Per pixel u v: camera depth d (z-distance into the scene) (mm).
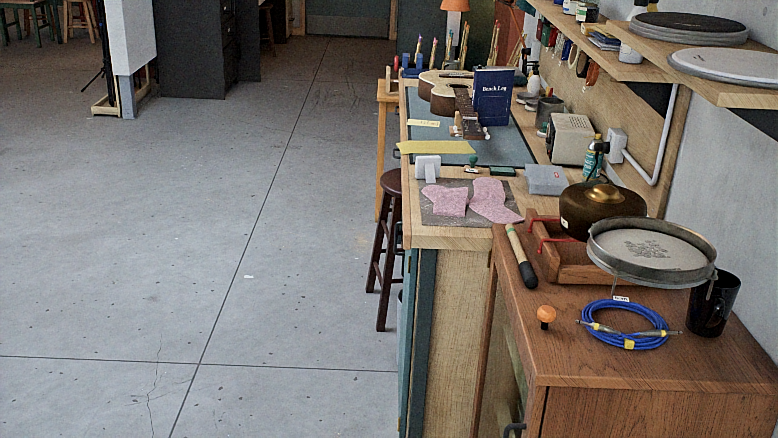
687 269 1256
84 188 4145
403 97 3008
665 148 1790
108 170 4409
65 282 3197
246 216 3901
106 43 5282
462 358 2063
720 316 1277
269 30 7281
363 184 4388
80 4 8134
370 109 5842
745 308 1409
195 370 2672
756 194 1386
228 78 6006
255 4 6176
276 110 5701
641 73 1652
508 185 2159
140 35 5355
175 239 3619
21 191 4067
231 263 3421
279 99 5987
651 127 1889
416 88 3131
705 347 1326
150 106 5647
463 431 2179
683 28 1342
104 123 5220
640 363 1271
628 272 1232
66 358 2703
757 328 1362
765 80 1054
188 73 5810
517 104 2989
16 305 3013
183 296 3135
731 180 1487
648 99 1771
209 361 2725
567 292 1485
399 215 2797
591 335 1345
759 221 1371
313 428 2418
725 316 1327
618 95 2166
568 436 1293
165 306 3057
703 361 1285
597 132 2361
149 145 4843
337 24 8420
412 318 2008
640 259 1283
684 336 1356
